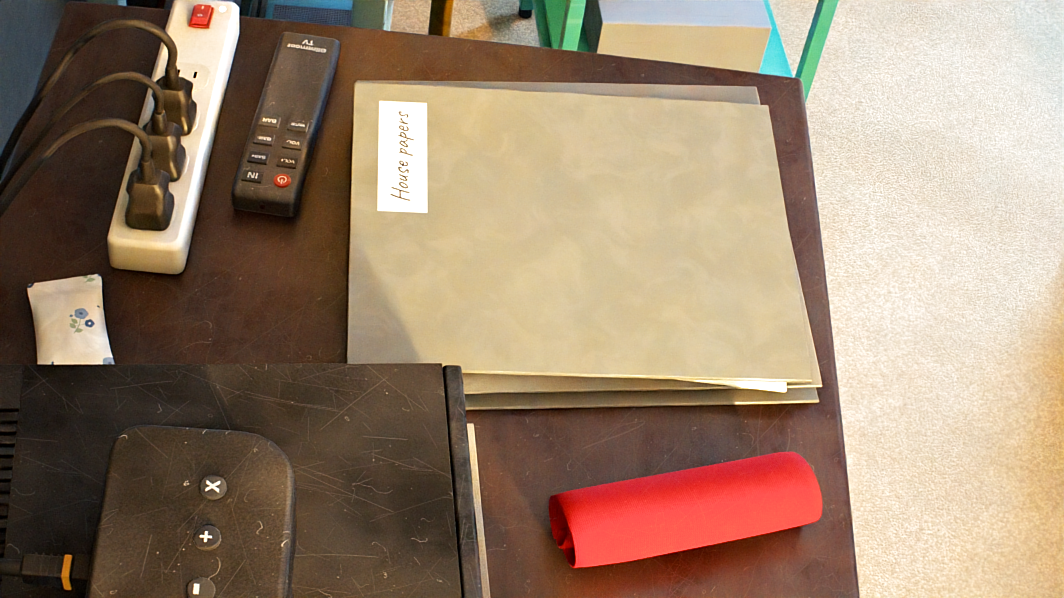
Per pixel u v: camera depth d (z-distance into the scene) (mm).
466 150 1121
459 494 900
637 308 1068
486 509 988
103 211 1102
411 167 1106
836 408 1072
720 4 2543
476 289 1059
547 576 963
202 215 1111
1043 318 2542
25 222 1087
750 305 1081
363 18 2013
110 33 1218
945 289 2554
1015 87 2904
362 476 900
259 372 936
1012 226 2667
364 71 1223
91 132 1149
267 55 1222
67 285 1046
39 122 1149
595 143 1140
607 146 1140
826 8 2426
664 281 1083
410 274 1058
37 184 1111
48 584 798
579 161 1129
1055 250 2645
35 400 903
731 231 1114
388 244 1069
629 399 1052
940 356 2462
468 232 1083
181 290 1067
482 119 1138
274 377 935
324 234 1114
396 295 1048
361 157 1106
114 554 778
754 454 1040
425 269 1062
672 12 2514
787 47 2887
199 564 781
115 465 811
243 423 912
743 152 1154
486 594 948
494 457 1013
